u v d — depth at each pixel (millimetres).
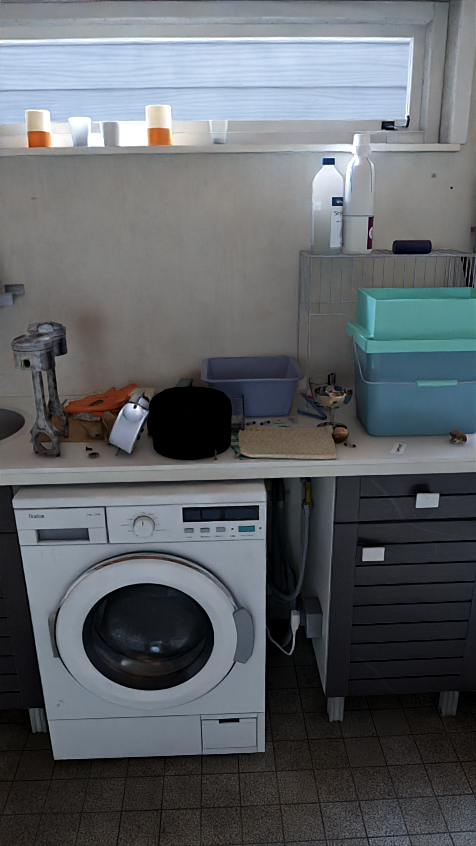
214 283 1930
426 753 1774
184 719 1711
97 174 1809
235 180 1830
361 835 1545
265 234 1886
